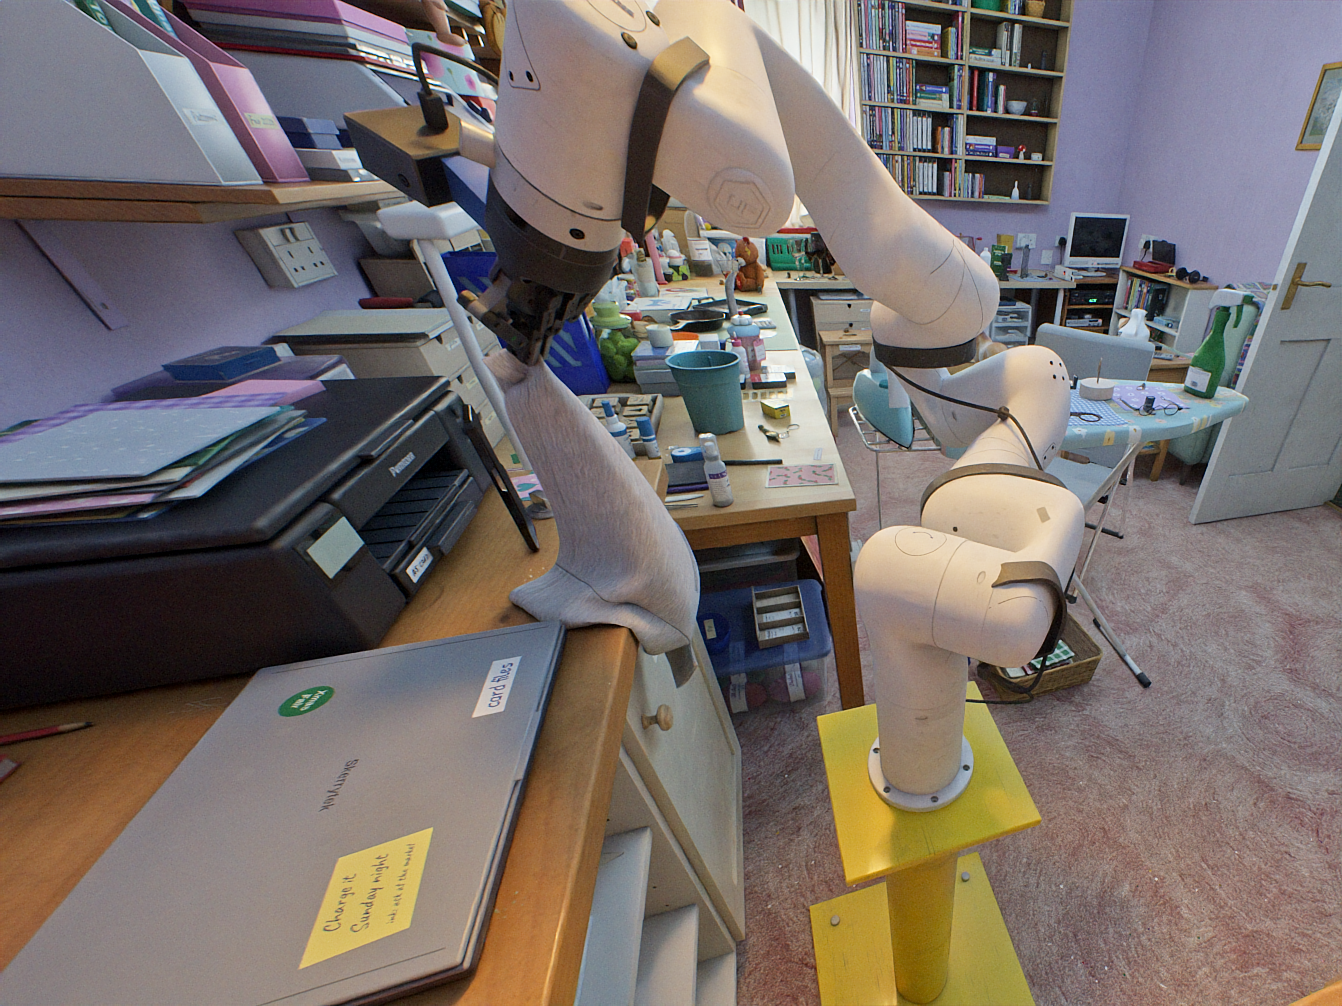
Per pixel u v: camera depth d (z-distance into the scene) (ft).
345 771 1.337
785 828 4.361
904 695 1.632
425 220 2.322
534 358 1.557
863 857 1.811
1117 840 4.421
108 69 1.799
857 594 1.480
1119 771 4.937
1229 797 4.784
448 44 3.978
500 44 4.769
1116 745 5.162
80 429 1.584
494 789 1.319
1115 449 6.665
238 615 1.521
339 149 2.622
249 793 1.280
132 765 1.405
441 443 2.243
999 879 4.131
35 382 2.047
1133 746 5.163
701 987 3.179
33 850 1.232
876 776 2.015
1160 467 9.578
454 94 3.970
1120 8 10.873
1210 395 4.249
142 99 1.854
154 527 1.390
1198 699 5.676
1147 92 11.545
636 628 1.933
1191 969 3.722
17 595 1.340
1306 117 8.442
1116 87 11.648
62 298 2.171
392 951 1.047
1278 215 9.200
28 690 1.470
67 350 2.158
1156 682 5.838
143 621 1.457
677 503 3.433
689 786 2.847
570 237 1.175
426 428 2.162
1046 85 11.230
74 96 1.810
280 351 2.974
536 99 0.962
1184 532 8.377
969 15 9.893
